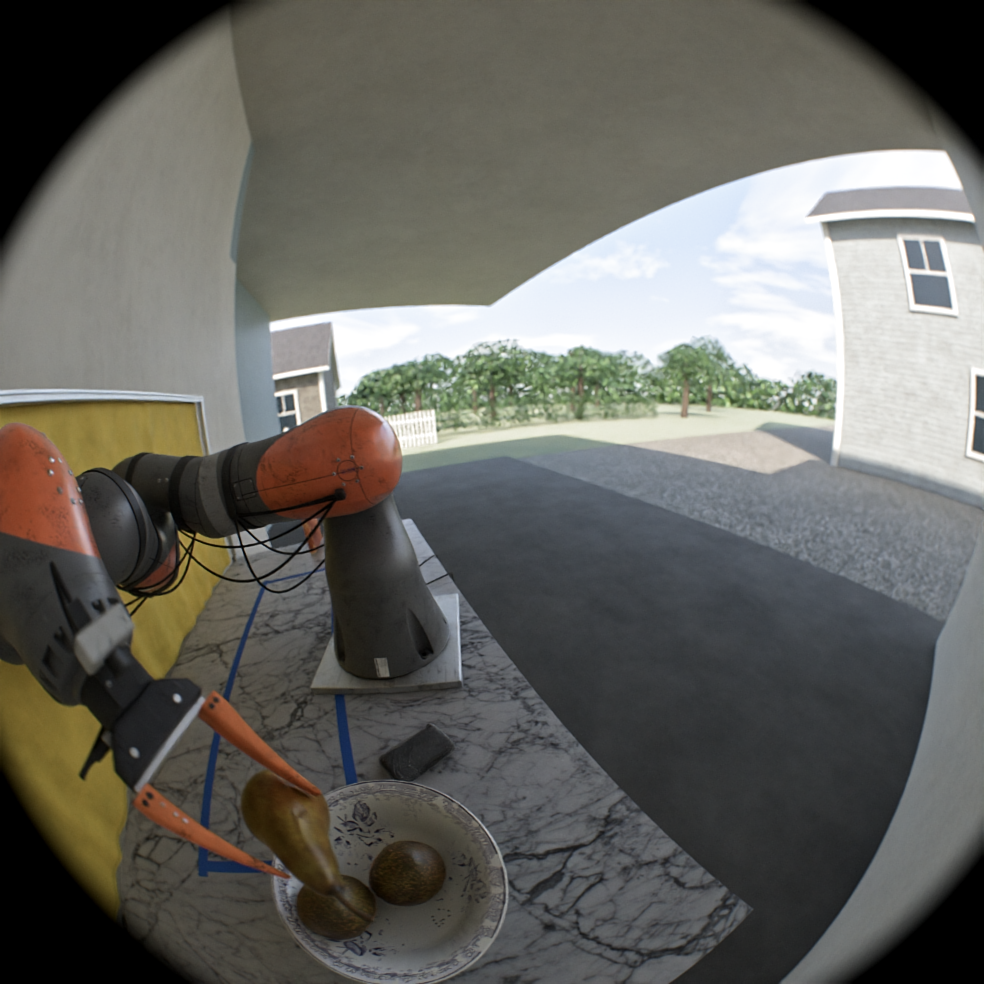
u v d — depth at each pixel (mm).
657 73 638
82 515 104
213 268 856
